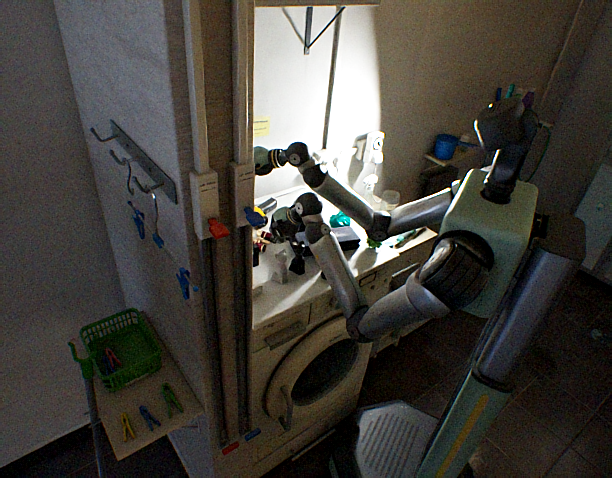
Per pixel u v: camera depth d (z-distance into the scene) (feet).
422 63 6.313
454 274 2.640
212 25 1.850
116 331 3.946
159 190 2.493
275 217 4.090
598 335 8.438
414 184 7.956
